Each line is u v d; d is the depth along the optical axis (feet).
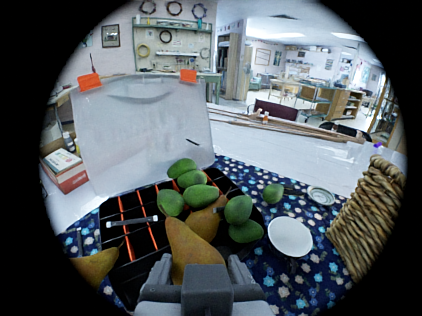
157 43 9.412
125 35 8.458
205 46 10.767
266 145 2.871
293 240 1.254
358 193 1.042
